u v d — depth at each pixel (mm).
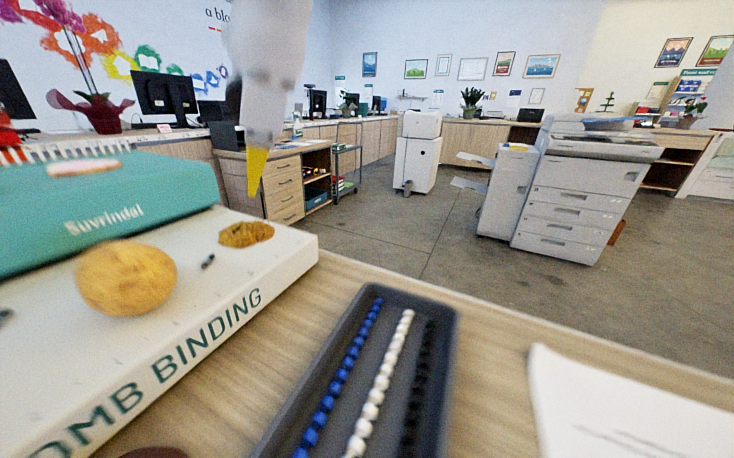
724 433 223
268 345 292
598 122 1896
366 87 8243
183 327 238
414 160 3380
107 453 200
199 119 2473
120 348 216
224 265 329
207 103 2077
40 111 3325
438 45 6909
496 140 4516
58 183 336
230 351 284
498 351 293
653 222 2902
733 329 1484
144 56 4139
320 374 250
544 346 301
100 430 192
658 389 258
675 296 1738
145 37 4096
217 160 2050
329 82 8673
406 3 6870
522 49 6156
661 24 6651
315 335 307
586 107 7922
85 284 209
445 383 234
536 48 6035
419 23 6912
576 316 1544
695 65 6652
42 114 3346
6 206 272
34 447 161
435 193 3650
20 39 3066
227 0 5092
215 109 2062
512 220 2186
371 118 4496
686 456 207
